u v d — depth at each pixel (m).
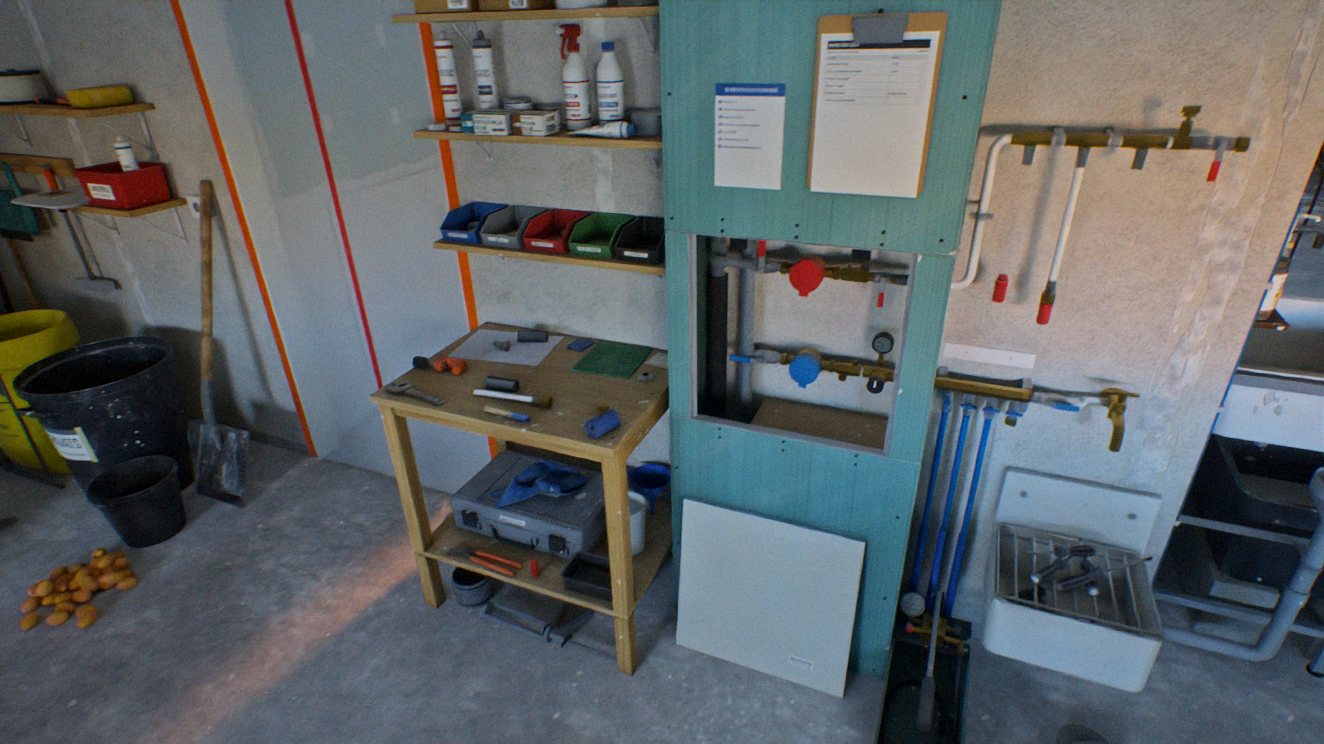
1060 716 1.926
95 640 2.277
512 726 1.950
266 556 2.598
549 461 2.310
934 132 1.369
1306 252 5.073
